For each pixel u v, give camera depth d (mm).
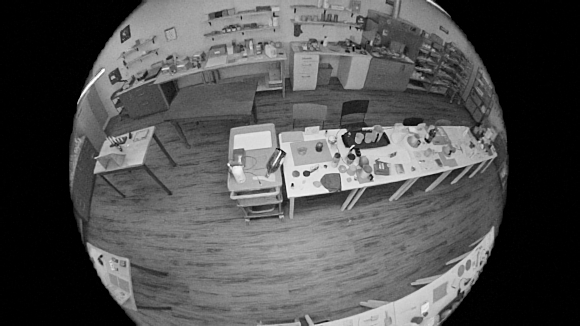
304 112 2488
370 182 1863
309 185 1848
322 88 3894
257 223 2385
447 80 3813
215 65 2835
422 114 3614
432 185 2413
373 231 2307
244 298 1862
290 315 1760
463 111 3941
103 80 2671
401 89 3888
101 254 1128
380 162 1909
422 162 1999
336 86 3956
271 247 2222
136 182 2649
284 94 3600
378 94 3881
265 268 2078
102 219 2190
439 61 3209
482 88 3104
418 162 1998
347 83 3709
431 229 2252
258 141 1963
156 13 2072
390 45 3429
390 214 2424
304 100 3655
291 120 3349
